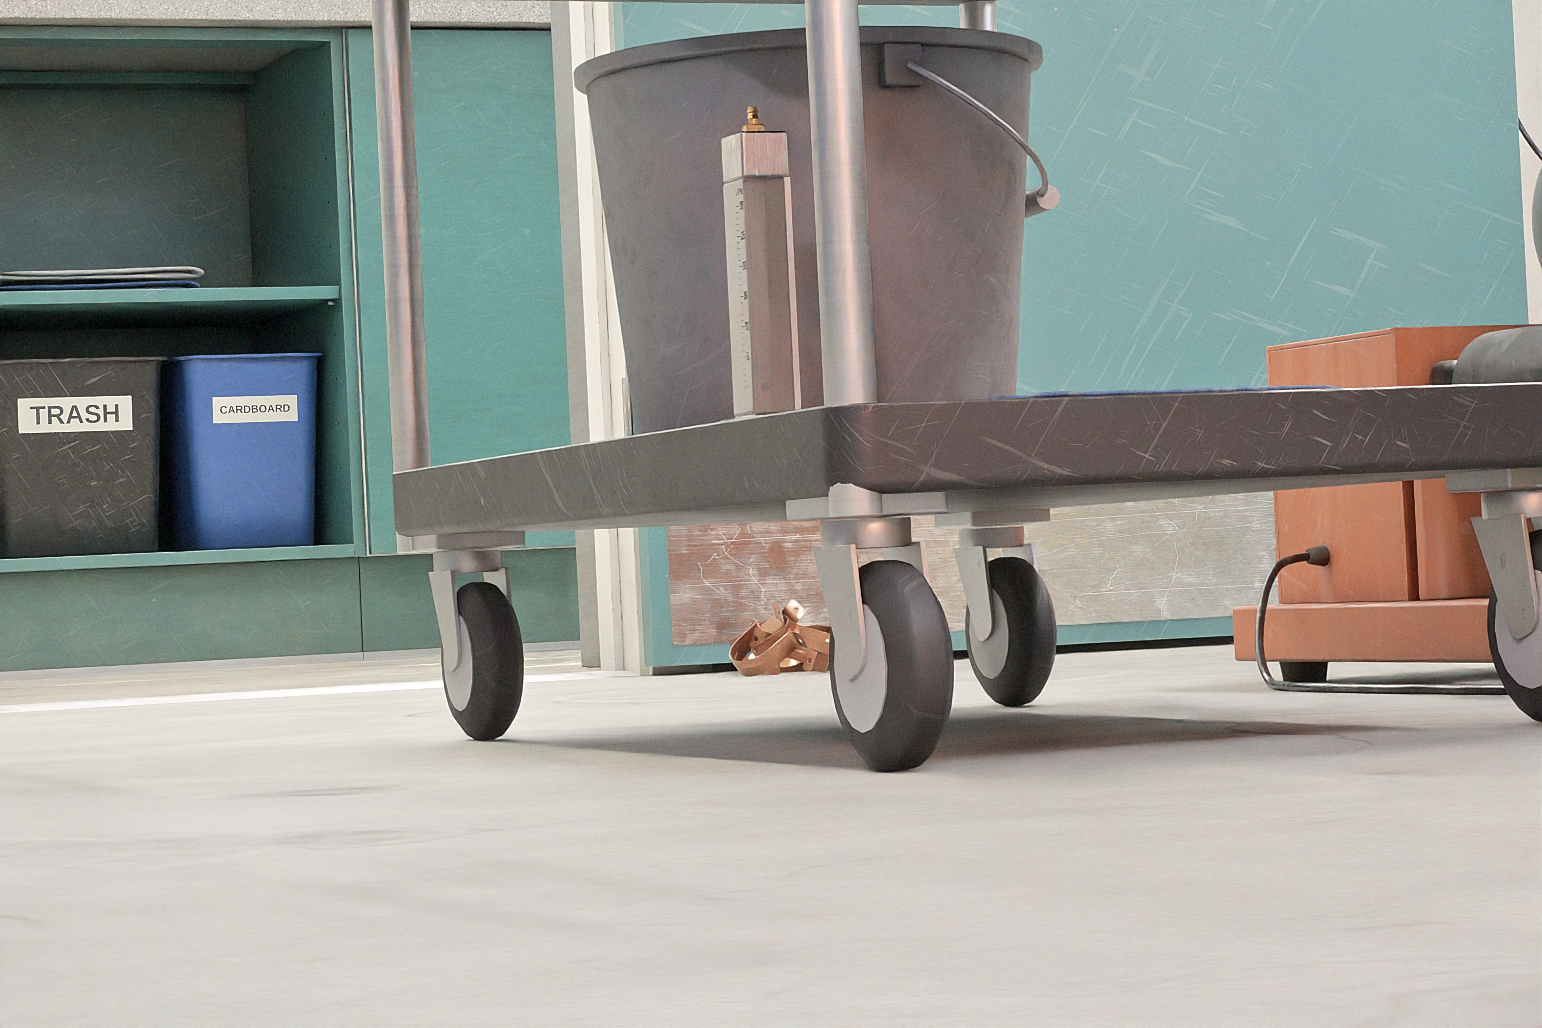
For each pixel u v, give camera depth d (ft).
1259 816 4.476
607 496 6.707
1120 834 4.294
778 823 4.769
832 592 5.919
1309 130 12.896
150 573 17.545
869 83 7.244
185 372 17.791
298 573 17.807
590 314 12.710
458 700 7.840
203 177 19.284
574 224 14.121
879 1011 2.689
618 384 12.575
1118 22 12.742
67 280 17.751
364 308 17.747
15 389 17.447
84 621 17.424
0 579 17.288
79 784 6.737
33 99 18.974
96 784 6.706
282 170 18.715
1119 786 5.195
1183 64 12.794
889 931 3.279
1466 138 13.033
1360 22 12.951
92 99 19.085
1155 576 12.717
